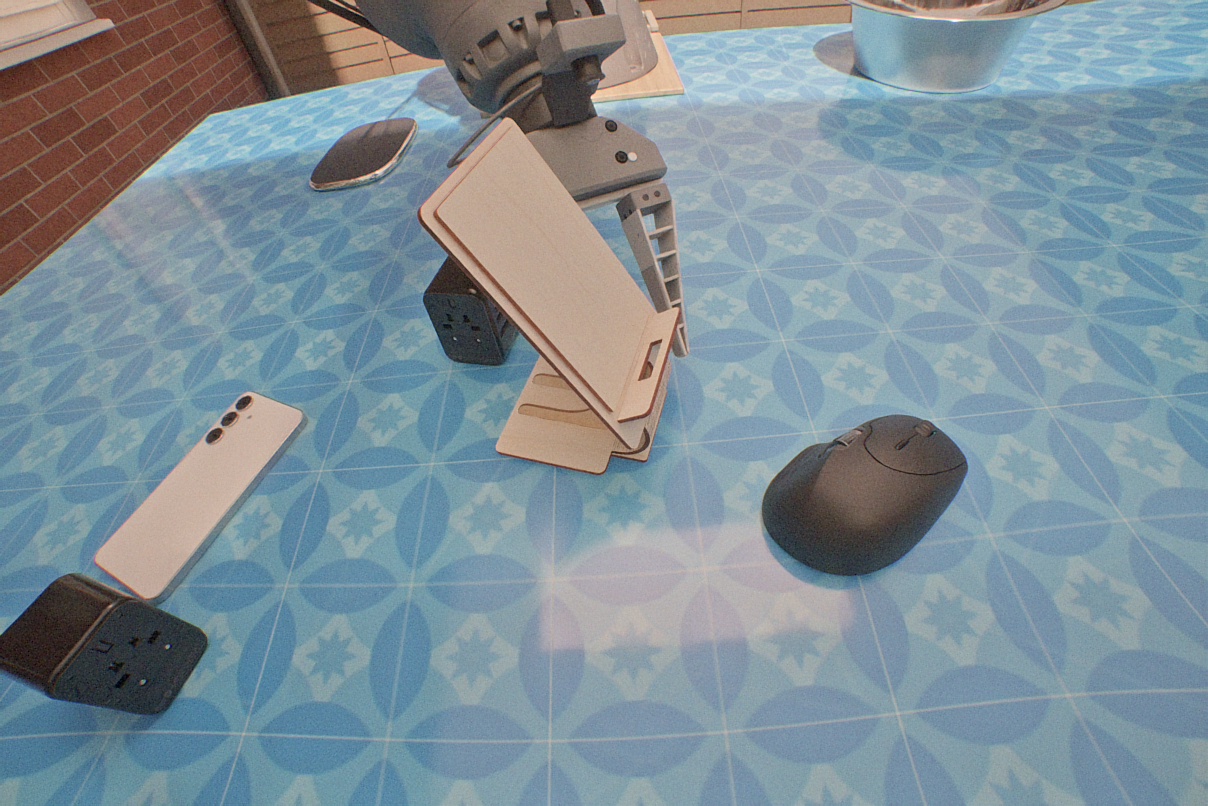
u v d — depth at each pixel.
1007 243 0.440
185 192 0.724
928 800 0.208
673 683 0.254
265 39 2.809
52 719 0.269
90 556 0.336
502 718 0.252
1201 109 0.559
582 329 0.280
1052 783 0.206
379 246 0.541
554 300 0.267
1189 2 0.781
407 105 0.812
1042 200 0.477
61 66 1.771
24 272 1.606
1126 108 0.582
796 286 0.430
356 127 0.756
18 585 0.327
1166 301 0.375
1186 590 0.247
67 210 1.756
